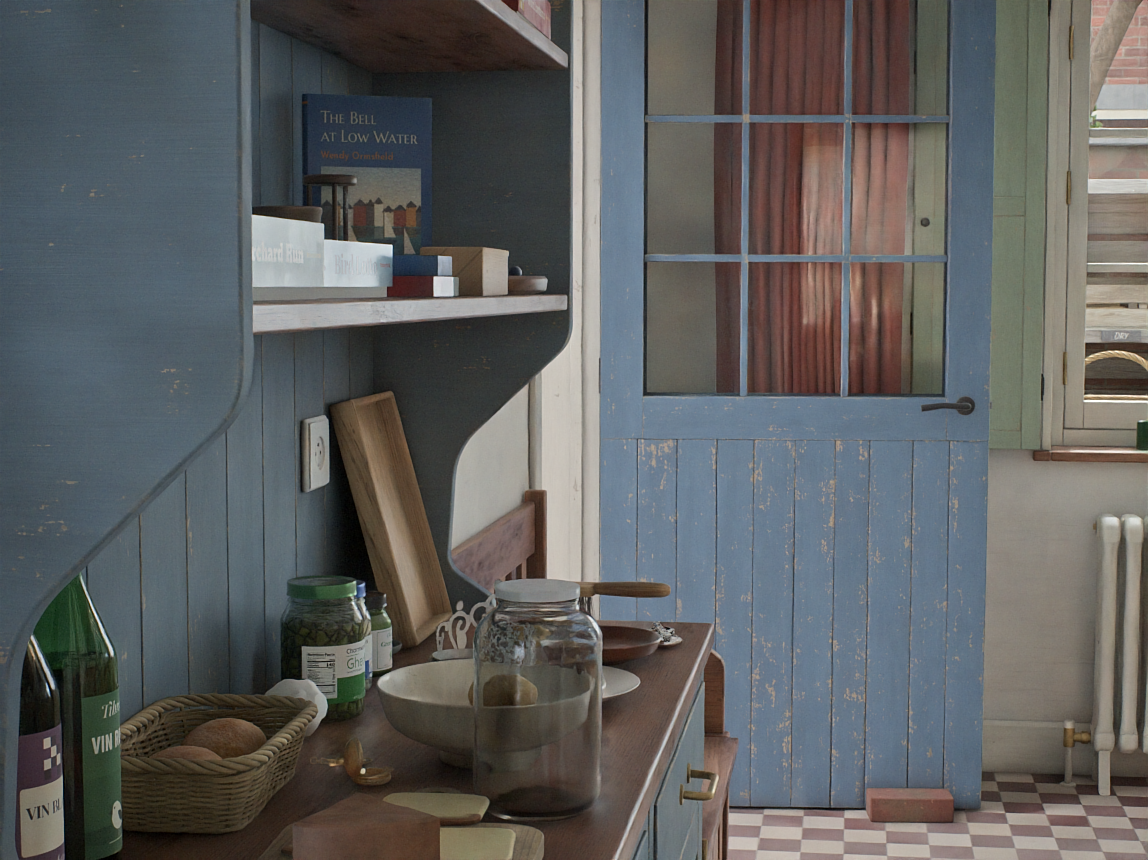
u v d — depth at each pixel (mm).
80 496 1104
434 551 2372
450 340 2368
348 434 2177
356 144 2023
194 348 1087
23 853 1173
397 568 2183
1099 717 4804
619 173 4553
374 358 2384
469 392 2369
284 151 1998
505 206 2345
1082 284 5043
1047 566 4973
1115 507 4935
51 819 1189
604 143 4549
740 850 4322
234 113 1072
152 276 1087
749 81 4543
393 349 2380
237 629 1866
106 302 1092
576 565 4672
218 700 1659
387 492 2313
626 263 4569
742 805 4662
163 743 1608
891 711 4627
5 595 1116
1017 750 5006
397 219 2046
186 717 1652
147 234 1086
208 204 1079
